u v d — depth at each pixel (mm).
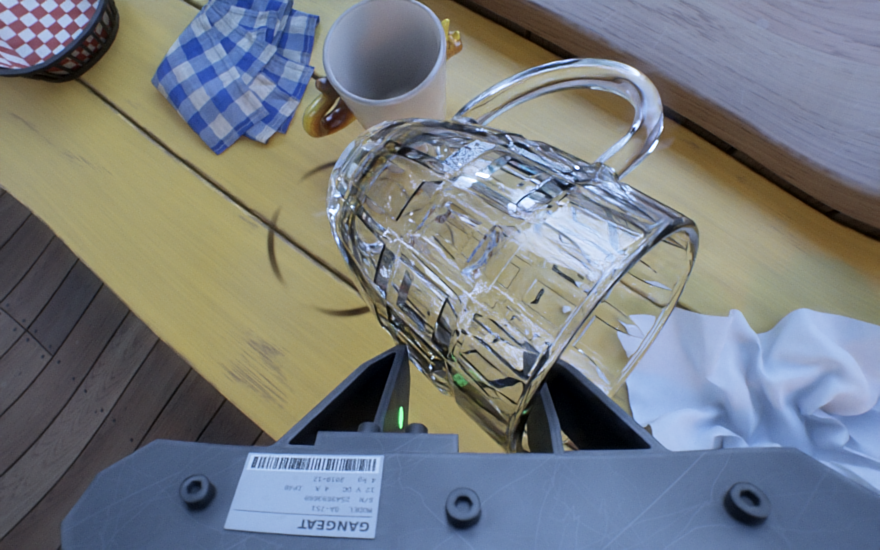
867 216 327
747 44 341
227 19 435
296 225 403
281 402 373
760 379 315
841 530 59
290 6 439
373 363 130
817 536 58
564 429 134
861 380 294
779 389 308
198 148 430
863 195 313
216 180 421
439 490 67
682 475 65
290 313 388
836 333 314
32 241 1527
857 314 338
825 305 342
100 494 67
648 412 341
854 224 367
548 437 100
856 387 295
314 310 386
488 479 67
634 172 381
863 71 327
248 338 387
